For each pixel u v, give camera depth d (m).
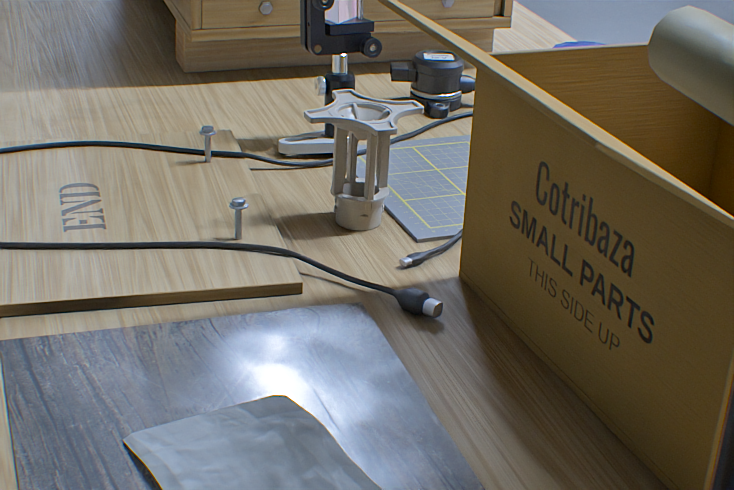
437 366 0.755
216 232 0.884
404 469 0.657
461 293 0.840
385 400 0.716
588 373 0.716
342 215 0.918
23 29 1.334
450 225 0.928
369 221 0.918
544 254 0.747
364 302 0.822
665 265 0.633
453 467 0.661
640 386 0.667
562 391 0.736
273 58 1.242
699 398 0.618
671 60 0.389
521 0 5.109
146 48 1.288
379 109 0.912
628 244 0.661
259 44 1.232
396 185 0.989
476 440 0.687
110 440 0.666
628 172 0.654
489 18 1.254
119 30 1.342
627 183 0.656
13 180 0.948
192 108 1.133
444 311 0.816
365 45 1.022
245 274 0.829
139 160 0.995
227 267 0.837
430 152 1.056
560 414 0.713
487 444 0.684
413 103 0.916
